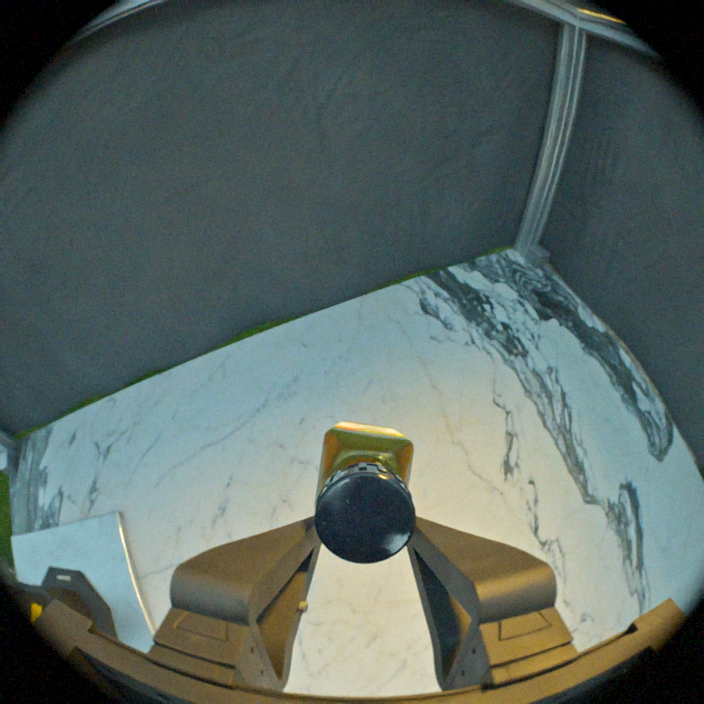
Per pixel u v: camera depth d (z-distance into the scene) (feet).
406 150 1.425
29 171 0.672
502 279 2.129
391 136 1.332
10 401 1.302
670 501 1.160
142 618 0.961
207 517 1.335
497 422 1.562
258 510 1.363
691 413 1.277
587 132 1.361
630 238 1.452
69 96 0.566
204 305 1.635
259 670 0.166
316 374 1.760
